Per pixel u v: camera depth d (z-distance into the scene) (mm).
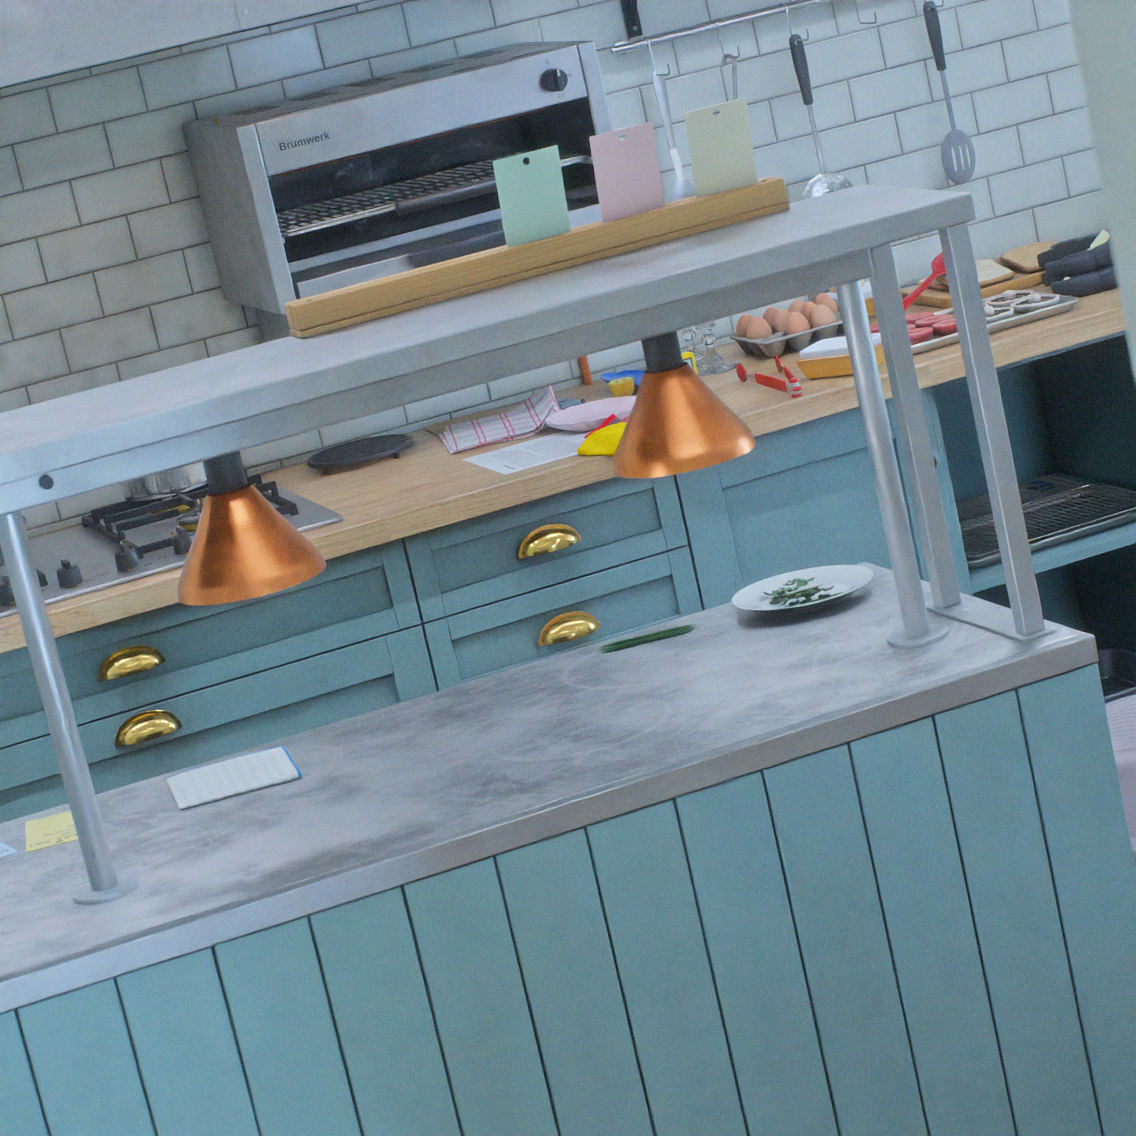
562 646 5170
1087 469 5946
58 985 3216
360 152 5174
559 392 5711
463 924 3355
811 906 3486
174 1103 3277
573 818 3375
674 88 5719
